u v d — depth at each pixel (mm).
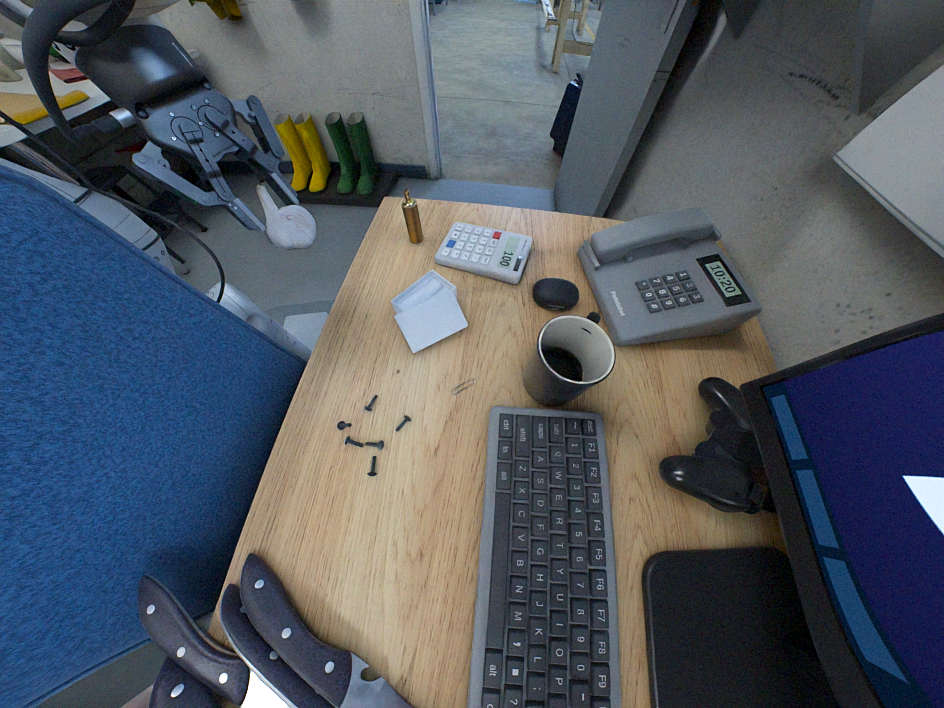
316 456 287
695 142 570
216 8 987
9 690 175
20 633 174
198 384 298
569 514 249
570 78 2846
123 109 170
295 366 454
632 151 759
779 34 359
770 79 376
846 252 277
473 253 413
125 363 226
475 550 251
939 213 188
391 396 322
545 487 259
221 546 337
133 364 233
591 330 270
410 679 202
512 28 4063
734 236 458
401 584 236
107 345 210
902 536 110
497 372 339
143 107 175
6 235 153
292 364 446
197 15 1046
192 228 1525
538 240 452
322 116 1453
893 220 235
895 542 112
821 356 157
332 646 211
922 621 104
